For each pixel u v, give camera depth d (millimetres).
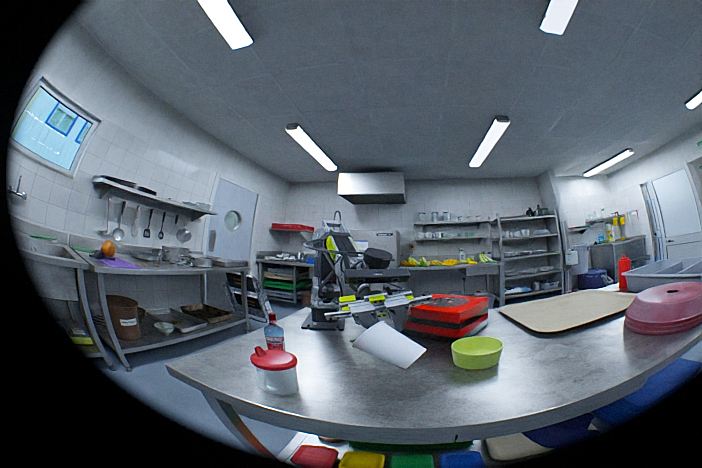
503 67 1377
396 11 945
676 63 853
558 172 3695
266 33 1006
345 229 717
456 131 2342
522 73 1418
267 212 3324
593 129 2137
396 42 1191
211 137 2184
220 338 1174
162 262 1117
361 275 408
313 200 3959
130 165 1162
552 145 2613
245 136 2295
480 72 1451
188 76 1218
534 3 790
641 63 1020
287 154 2844
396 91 1697
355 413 146
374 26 1055
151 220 1341
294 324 556
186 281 1539
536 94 1651
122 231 995
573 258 2673
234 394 130
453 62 1365
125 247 985
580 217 3535
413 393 216
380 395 208
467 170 3565
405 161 3175
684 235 1777
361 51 1260
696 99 1086
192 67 1138
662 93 1274
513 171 3628
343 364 326
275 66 1316
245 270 1730
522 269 3238
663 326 190
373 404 178
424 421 127
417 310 545
